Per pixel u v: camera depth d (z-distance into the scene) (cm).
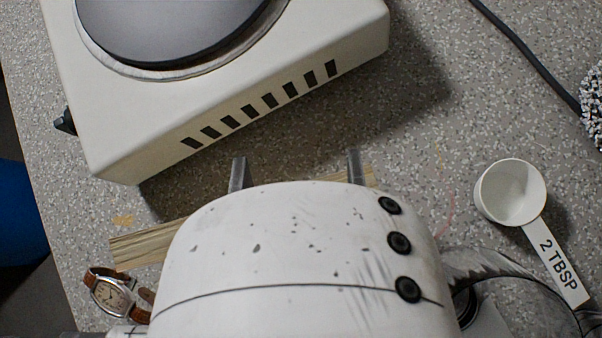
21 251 126.3
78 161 39.9
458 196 32.7
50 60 42.6
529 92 32.8
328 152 35.2
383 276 8.2
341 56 30.8
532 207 29.6
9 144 152.5
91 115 31.3
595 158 30.9
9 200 117.2
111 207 38.4
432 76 34.5
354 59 32.3
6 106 155.8
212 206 10.4
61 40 33.1
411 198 33.4
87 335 9.9
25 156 41.3
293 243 8.6
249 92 29.7
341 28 28.4
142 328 9.8
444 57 34.6
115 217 38.1
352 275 8.1
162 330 8.4
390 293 8.0
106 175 31.3
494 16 33.6
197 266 9.0
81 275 37.9
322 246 8.6
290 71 29.4
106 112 31.0
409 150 34.0
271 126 36.6
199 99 29.7
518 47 33.0
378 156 34.4
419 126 34.1
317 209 9.3
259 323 7.4
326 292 7.8
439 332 7.8
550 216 31.0
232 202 10.1
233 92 29.4
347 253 8.5
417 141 34.0
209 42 28.9
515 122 32.6
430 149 33.7
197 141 33.3
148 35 30.0
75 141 40.3
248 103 31.2
